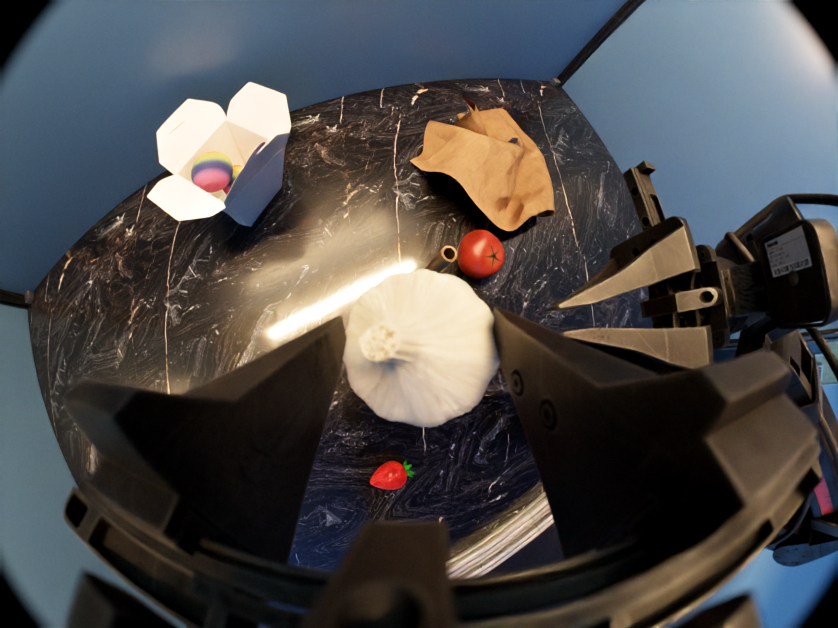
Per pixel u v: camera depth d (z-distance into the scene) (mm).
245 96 214
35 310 176
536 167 387
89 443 203
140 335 257
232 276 301
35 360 170
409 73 368
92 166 161
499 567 1115
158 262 272
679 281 116
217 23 132
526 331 71
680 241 92
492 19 279
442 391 89
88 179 169
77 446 191
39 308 182
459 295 96
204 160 212
